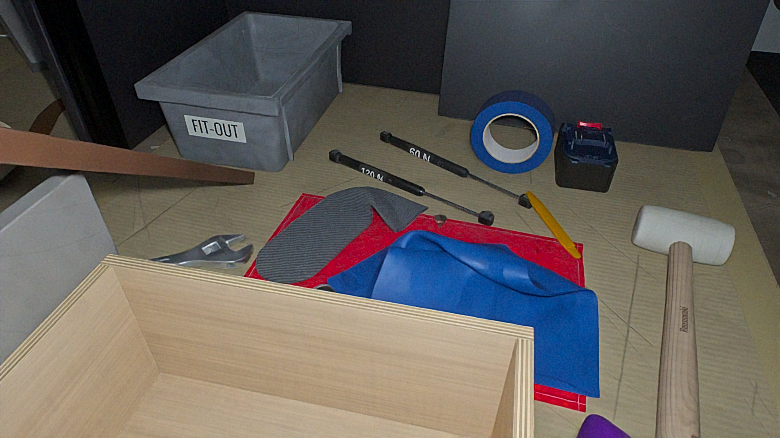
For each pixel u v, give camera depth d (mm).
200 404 466
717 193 748
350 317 379
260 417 457
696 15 745
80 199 378
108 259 408
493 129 889
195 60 812
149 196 725
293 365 435
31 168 775
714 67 766
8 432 332
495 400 403
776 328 555
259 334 418
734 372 511
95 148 331
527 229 679
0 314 328
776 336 547
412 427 451
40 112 913
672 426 436
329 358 417
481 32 828
